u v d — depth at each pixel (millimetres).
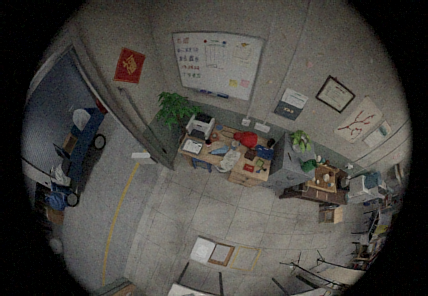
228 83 998
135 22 447
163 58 929
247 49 664
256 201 1812
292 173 1086
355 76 362
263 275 1123
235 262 1310
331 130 896
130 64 671
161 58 932
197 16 516
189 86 1176
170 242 1454
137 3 310
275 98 940
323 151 1203
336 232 1275
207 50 764
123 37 457
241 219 1679
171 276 1107
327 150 1150
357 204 1452
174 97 1081
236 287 1023
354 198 1235
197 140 1473
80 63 266
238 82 953
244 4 371
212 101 1287
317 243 1275
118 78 631
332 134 925
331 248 1102
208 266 1273
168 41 748
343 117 698
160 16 516
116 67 563
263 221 1646
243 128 1504
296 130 1157
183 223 1633
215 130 1542
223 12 460
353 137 761
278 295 764
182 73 1043
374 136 516
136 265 1102
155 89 1110
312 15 243
